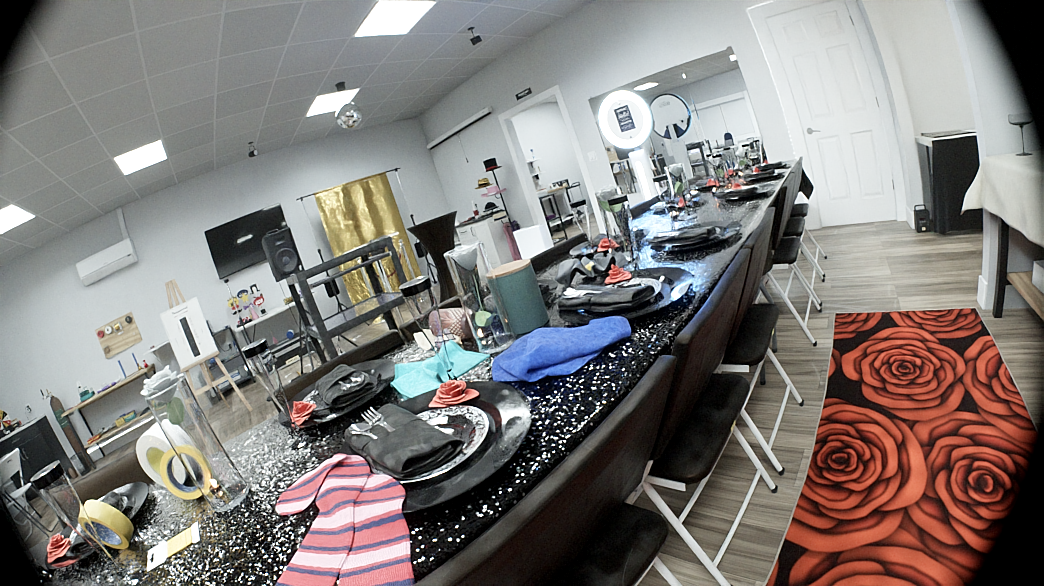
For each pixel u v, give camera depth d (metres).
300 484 0.517
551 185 8.140
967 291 1.081
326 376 0.924
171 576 0.313
